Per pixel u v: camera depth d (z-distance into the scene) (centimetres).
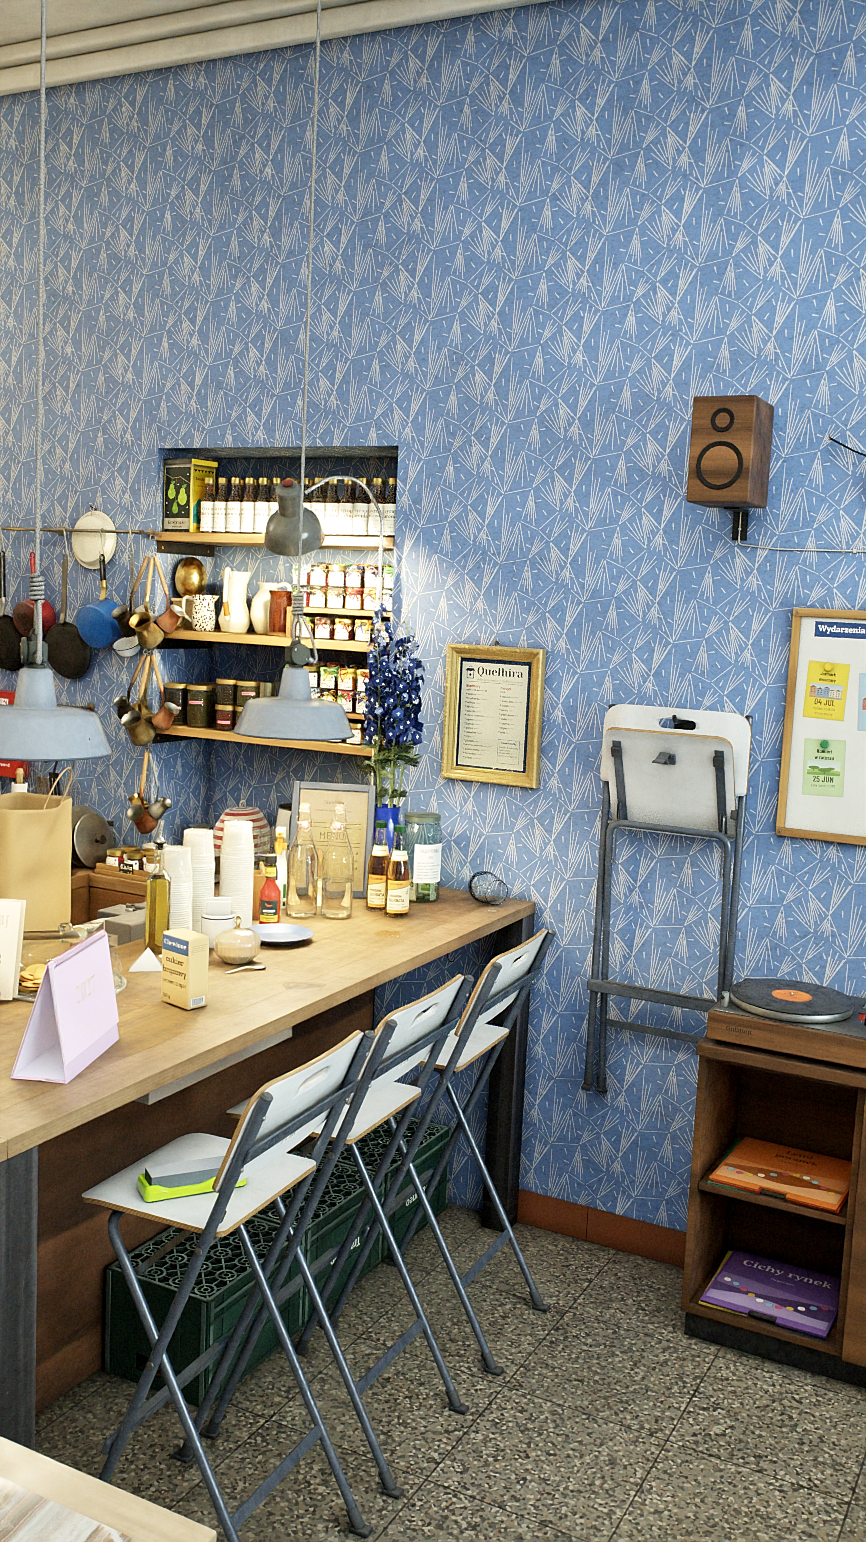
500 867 396.9
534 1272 374.2
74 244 450.2
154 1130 327.8
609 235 365.3
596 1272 375.9
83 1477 166.2
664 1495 282.6
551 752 386.2
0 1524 156.8
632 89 359.0
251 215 417.2
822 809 350.9
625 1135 385.8
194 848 332.7
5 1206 209.4
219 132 420.0
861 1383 325.8
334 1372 321.6
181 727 445.8
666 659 368.1
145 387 441.7
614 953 382.6
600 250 366.8
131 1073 239.1
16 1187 211.2
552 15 367.4
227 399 427.2
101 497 454.1
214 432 430.6
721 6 346.5
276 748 468.6
